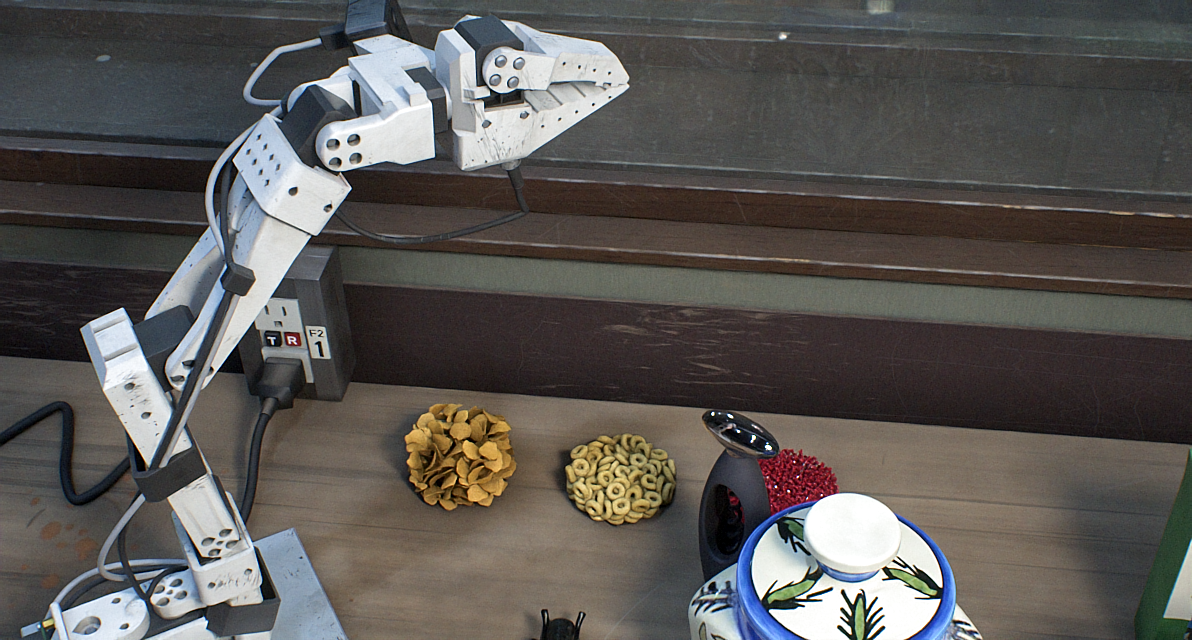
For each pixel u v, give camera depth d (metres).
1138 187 0.950
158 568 0.815
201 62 1.168
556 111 0.710
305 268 0.971
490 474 0.933
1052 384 0.991
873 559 0.680
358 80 0.675
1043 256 0.941
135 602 0.783
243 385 1.051
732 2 1.289
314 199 0.652
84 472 0.983
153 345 0.679
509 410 1.025
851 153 1.044
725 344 1.006
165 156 1.001
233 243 0.685
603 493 0.940
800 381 1.019
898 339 0.983
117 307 1.059
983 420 1.021
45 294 1.060
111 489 0.970
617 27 1.140
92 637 0.765
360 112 0.695
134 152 1.005
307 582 0.888
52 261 1.042
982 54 1.104
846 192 0.951
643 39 1.133
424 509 0.950
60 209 1.003
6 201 1.012
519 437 1.003
